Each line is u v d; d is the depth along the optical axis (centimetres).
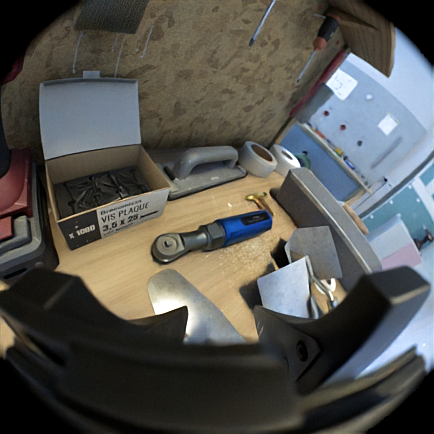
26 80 8.8
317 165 191.9
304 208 38.1
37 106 12.8
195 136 38.7
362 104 132.2
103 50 13.4
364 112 134.1
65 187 17.5
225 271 24.8
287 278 19.9
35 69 8.8
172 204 27.7
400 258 126.1
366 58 30.4
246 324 21.1
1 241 7.4
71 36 8.8
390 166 133.1
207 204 31.4
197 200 30.9
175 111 29.5
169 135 33.7
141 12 9.1
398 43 66.1
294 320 6.8
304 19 21.0
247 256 28.5
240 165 42.2
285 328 6.6
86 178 19.8
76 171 18.6
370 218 163.4
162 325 7.2
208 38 19.6
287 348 6.2
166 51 18.6
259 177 47.3
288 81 38.4
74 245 16.0
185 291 20.3
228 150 33.7
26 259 9.8
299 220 40.5
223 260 25.8
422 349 45.2
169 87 24.4
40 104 11.1
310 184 45.7
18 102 10.0
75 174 18.8
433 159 94.6
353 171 134.4
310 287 30.9
